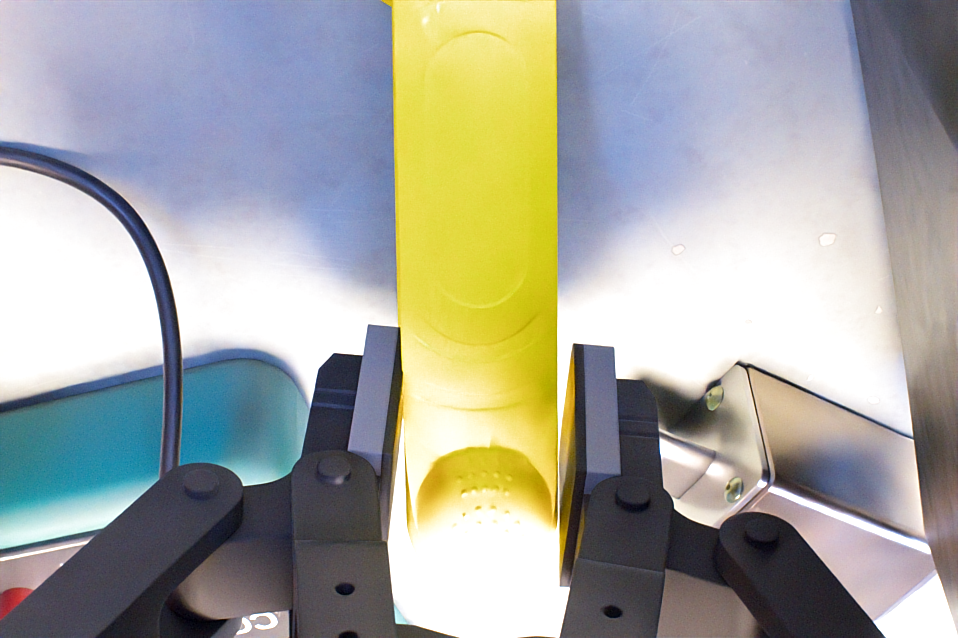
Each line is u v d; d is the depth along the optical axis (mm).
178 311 317
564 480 281
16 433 322
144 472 307
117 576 230
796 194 307
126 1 271
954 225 213
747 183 304
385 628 219
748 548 246
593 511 250
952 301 228
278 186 298
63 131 287
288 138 292
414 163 267
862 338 332
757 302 324
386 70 283
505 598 380
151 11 272
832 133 298
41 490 310
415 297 273
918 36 216
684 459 328
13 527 309
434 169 267
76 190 296
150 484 306
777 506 318
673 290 321
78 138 288
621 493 252
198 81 282
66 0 270
